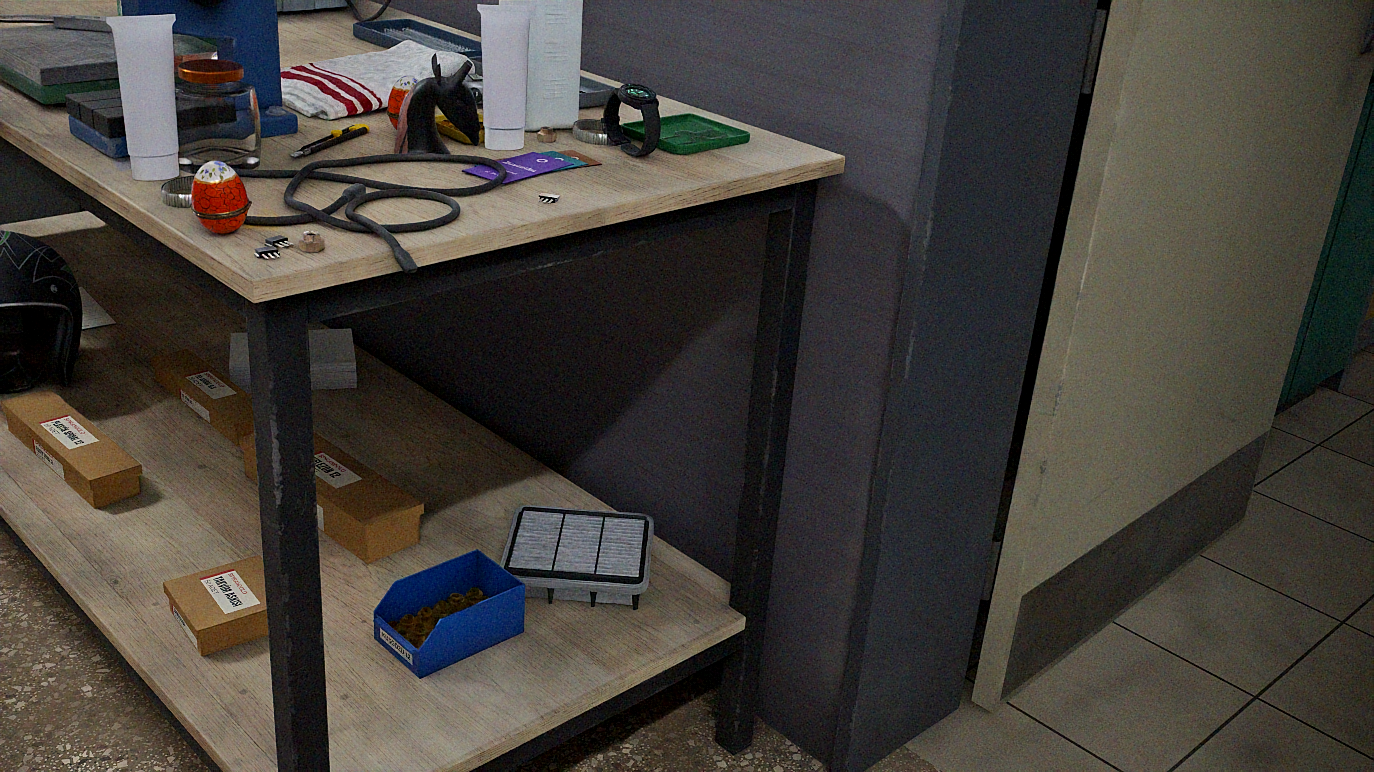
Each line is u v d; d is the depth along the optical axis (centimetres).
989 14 148.9
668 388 199.1
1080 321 179.7
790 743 198.0
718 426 193.0
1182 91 177.5
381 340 258.1
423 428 226.9
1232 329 222.2
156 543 190.1
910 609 185.7
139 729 190.6
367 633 174.9
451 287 128.8
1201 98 182.5
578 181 143.0
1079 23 162.2
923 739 200.9
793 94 167.5
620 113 170.3
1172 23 168.7
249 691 162.9
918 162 156.1
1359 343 329.2
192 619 167.9
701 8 175.4
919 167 156.2
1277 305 234.1
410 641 170.4
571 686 168.2
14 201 327.9
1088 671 219.2
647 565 185.9
